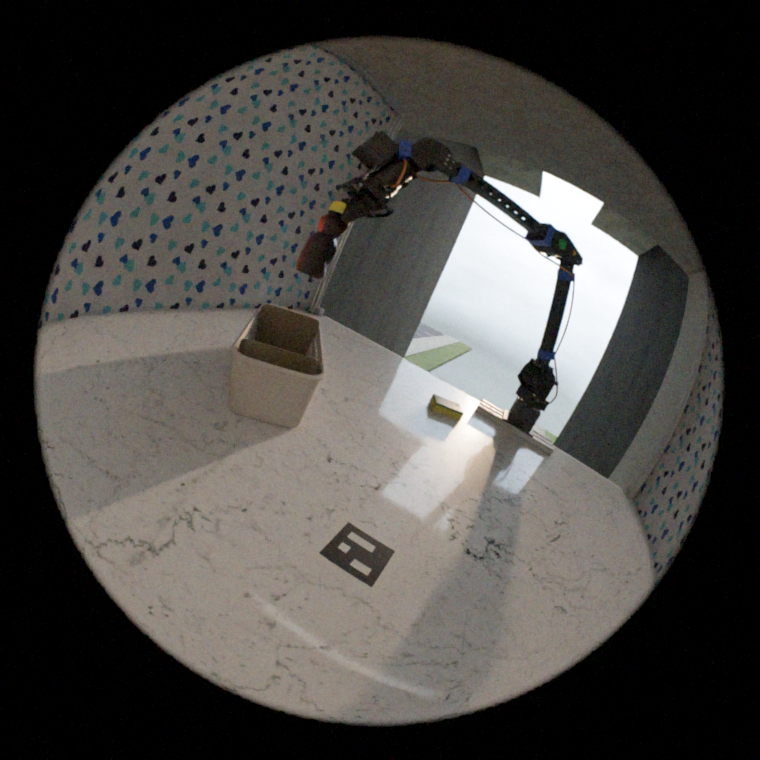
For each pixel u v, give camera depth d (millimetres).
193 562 198
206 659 110
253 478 334
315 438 464
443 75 1051
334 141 777
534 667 169
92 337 381
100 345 379
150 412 333
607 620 227
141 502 217
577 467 815
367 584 262
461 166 498
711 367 447
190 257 634
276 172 696
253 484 325
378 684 151
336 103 656
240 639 152
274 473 358
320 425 503
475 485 517
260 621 179
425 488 457
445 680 163
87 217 277
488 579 313
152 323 548
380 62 1041
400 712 114
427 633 221
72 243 270
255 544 253
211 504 269
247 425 418
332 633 195
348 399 633
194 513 247
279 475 359
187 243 602
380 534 336
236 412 426
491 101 1178
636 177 922
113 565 132
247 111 467
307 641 178
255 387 410
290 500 330
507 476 593
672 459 593
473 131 1741
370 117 808
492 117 1394
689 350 1269
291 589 224
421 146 445
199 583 182
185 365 475
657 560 373
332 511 342
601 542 454
